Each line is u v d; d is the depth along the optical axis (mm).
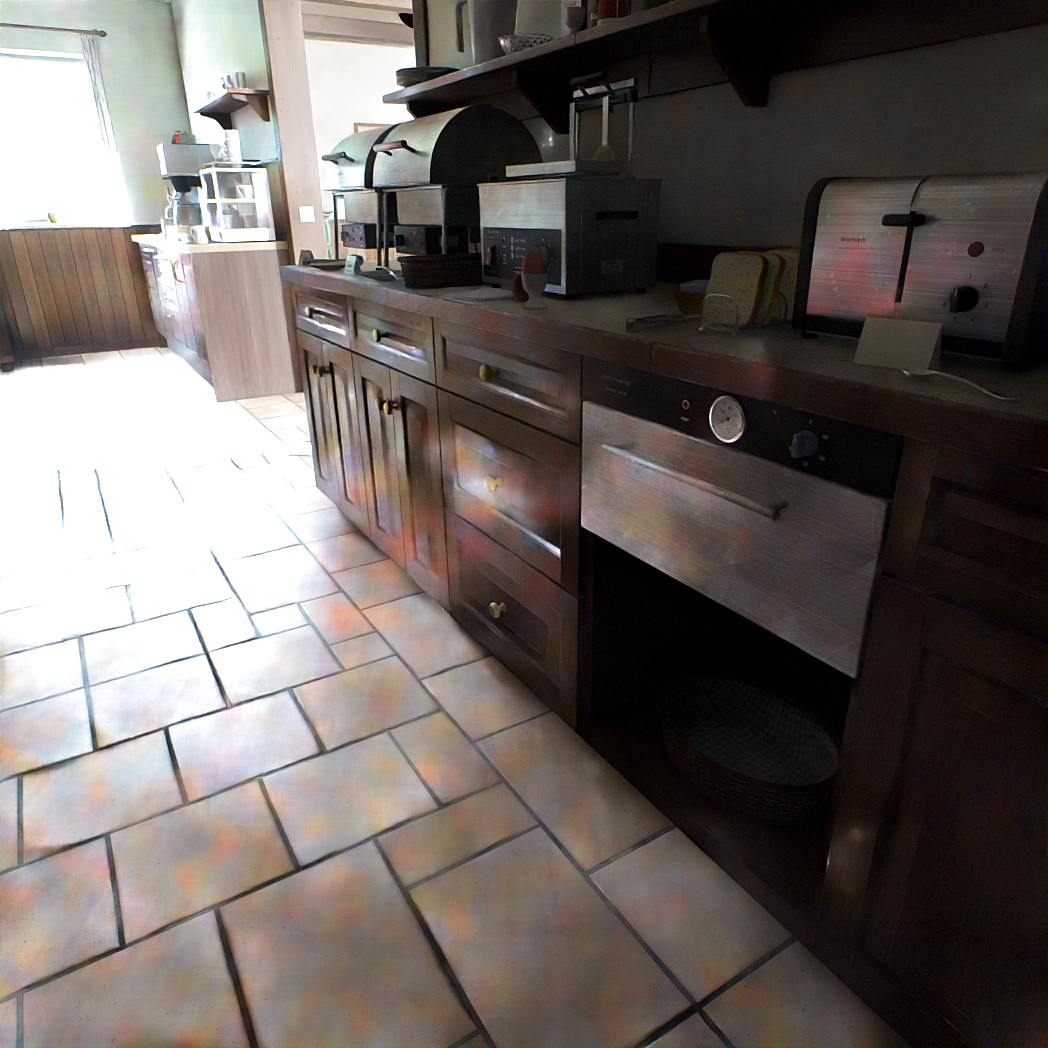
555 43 1689
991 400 726
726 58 1433
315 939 1212
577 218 1477
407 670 1912
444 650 1995
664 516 1145
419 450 1920
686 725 1492
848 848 973
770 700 1447
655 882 1304
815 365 892
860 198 939
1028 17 1099
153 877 1329
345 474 2538
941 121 1247
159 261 5359
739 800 1271
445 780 1543
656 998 1114
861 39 1314
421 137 1921
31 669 1940
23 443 3843
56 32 5514
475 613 1841
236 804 1489
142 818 1459
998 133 1180
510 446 1508
